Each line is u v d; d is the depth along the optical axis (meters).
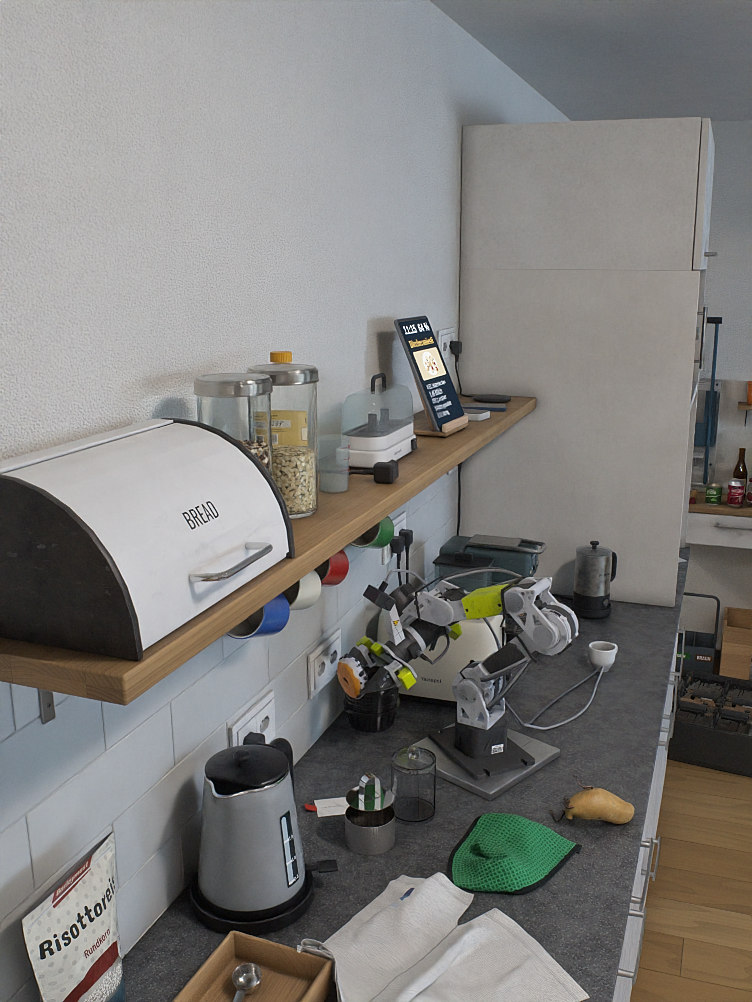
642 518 2.522
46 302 1.023
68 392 1.072
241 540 1.057
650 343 2.411
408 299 2.165
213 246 1.342
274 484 1.152
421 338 2.011
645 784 1.682
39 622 0.894
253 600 1.062
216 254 1.352
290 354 1.429
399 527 2.183
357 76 1.776
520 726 1.898
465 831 1.546
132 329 1.177
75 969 1.016
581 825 1.560
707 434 4.184
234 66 1.350
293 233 1.579
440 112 2.273
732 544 4.010
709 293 4.091
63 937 1.007
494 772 1.685
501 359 2.555
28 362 1.005
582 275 2.431
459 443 1.899
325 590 1.823
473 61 2.506
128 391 1.181
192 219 1.284
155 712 1.287
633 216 2.355
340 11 1.677
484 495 2.660
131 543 0.893
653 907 2.717
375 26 1.839
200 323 1.327
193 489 1.022
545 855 1.461
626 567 2.567
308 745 1.807
